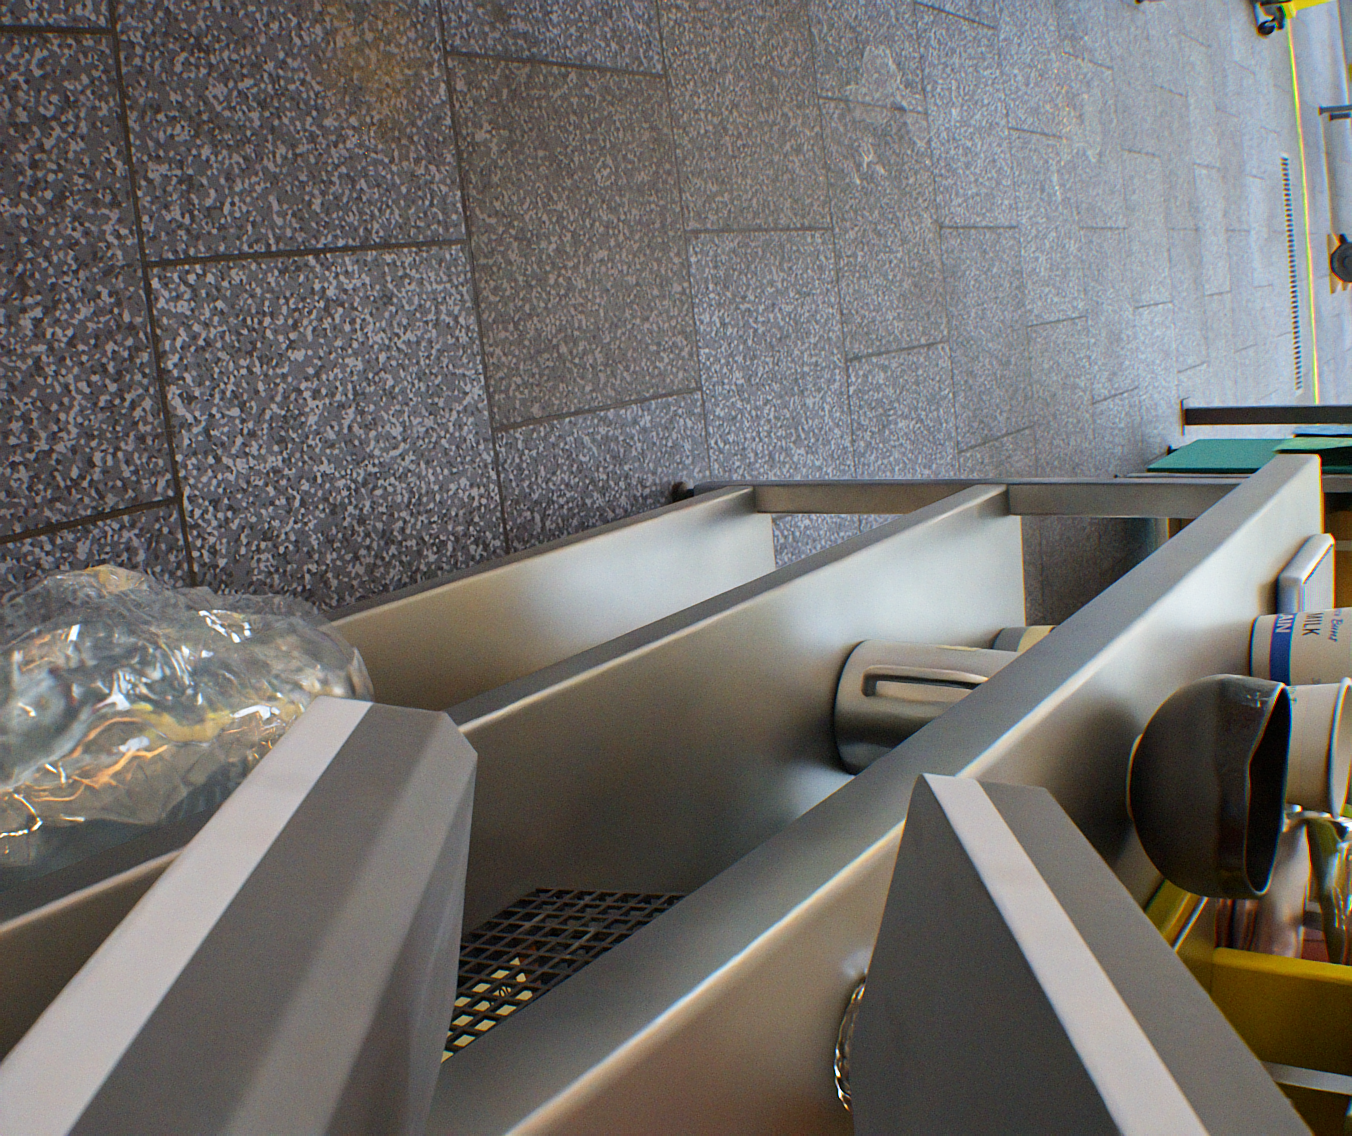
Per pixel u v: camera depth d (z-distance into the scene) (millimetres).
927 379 2233
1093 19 2946
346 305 1255
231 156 1142
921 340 2211
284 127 1184
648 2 1594
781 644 1036
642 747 903
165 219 1095
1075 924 53
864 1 2033
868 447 2073
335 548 1262
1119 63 3104
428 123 1323
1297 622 948
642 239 1604
